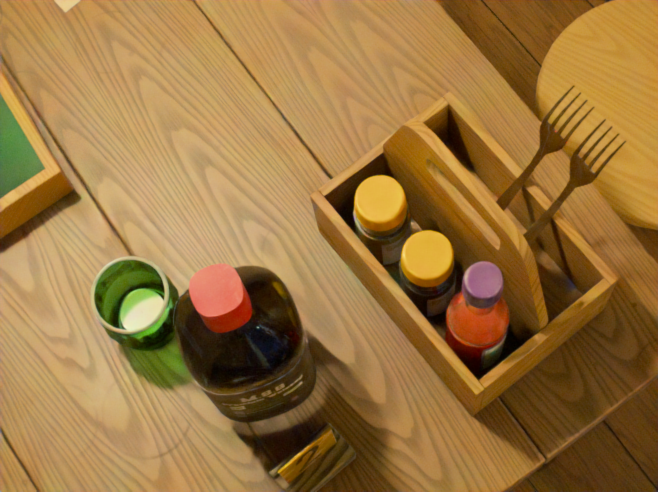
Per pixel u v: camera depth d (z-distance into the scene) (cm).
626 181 135.0
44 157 103.0
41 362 102.0
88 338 102.4
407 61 108.3
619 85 138.7
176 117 108.2
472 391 90.2
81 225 105.7
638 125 137.0
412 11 109.9
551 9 192.7
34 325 103.1
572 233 93.3
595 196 103.1
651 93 138.2
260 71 109.1
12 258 105.2
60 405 100.7
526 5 193.2
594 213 102.6
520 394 98.3
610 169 135.6
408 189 97.4
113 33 111.5
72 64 110.8
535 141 105.1
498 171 98.0
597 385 98.0
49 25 112.3
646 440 170.1
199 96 108.7
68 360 101.9
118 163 107.3
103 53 110.9
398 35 109.2
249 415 95.0
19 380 101.6
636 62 139.5
